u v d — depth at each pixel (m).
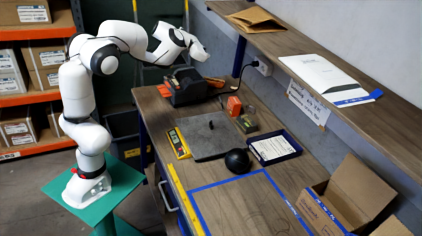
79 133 1.106
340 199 1.216
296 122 1.567
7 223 1.951
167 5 2.641
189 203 1.187
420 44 0.944
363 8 1.096
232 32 1.995
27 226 1.949
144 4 2.548
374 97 0.988
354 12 1.132
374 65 1.098
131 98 3.106
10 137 2.247
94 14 2.424
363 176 1.117
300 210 1.220
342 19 1.187
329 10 1.236
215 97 1.801
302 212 1.210
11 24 1.791
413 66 0.975
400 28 0.990
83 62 0.985
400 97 1.017
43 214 2.026
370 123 0.874
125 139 2.037
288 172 1.385
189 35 1.403
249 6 1.616
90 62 0.956
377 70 1.091
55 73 2.070
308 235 1.138
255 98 1.844
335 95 0.974
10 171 2.270
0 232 1.901
